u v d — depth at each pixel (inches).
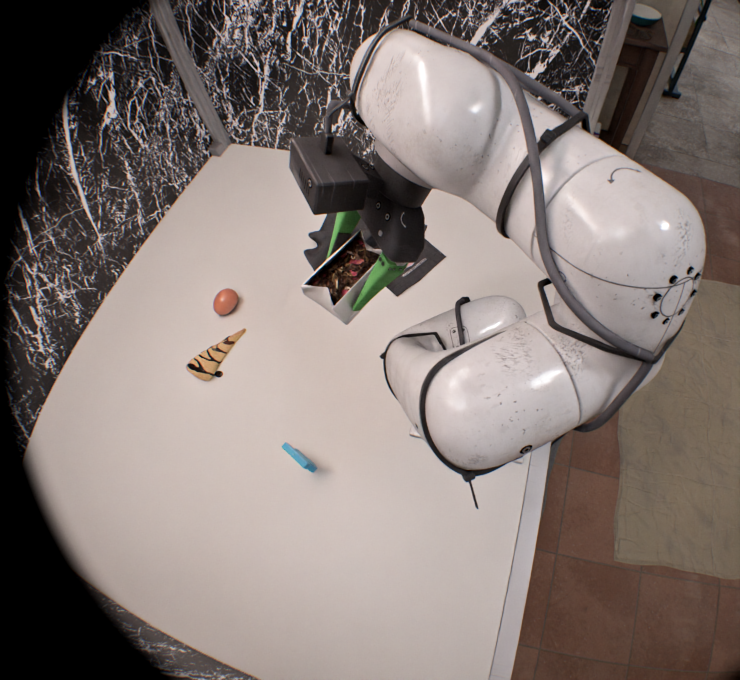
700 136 94.19
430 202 36.05
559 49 25.33
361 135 35.78
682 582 48.59
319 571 22.01
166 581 21.14
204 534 22.64
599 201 7.19
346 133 35.95
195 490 23.86
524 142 8.61
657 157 89.11
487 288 31.66
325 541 22.82
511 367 8.85
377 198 14.87
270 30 28.26
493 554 22.72
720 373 63.24
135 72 27.39
